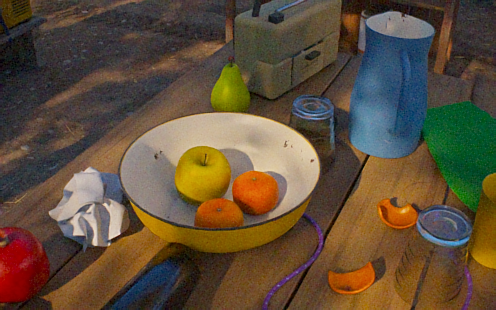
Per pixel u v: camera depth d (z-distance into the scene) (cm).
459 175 78.9
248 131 78.6
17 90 267.3
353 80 106.5
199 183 69.7
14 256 55.6
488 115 95.3
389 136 80.7
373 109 79.6
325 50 106.7
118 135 89.1
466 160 83.0
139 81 274.1
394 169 81.4
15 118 243.5
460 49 315.1
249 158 78.8
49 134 231.7
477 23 355.1
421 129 83.1
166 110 96.0
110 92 264.3
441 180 79.0
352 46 277.8
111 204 67.9
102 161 82.8
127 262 64.9
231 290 61.5
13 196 195.4
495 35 337.2
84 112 247.8
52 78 278.3
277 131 76.3
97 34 329.5
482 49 316.5
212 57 115.1
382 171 81.0
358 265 64.7
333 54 109.8
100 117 243.9
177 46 312.1
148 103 98.2
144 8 369.4
